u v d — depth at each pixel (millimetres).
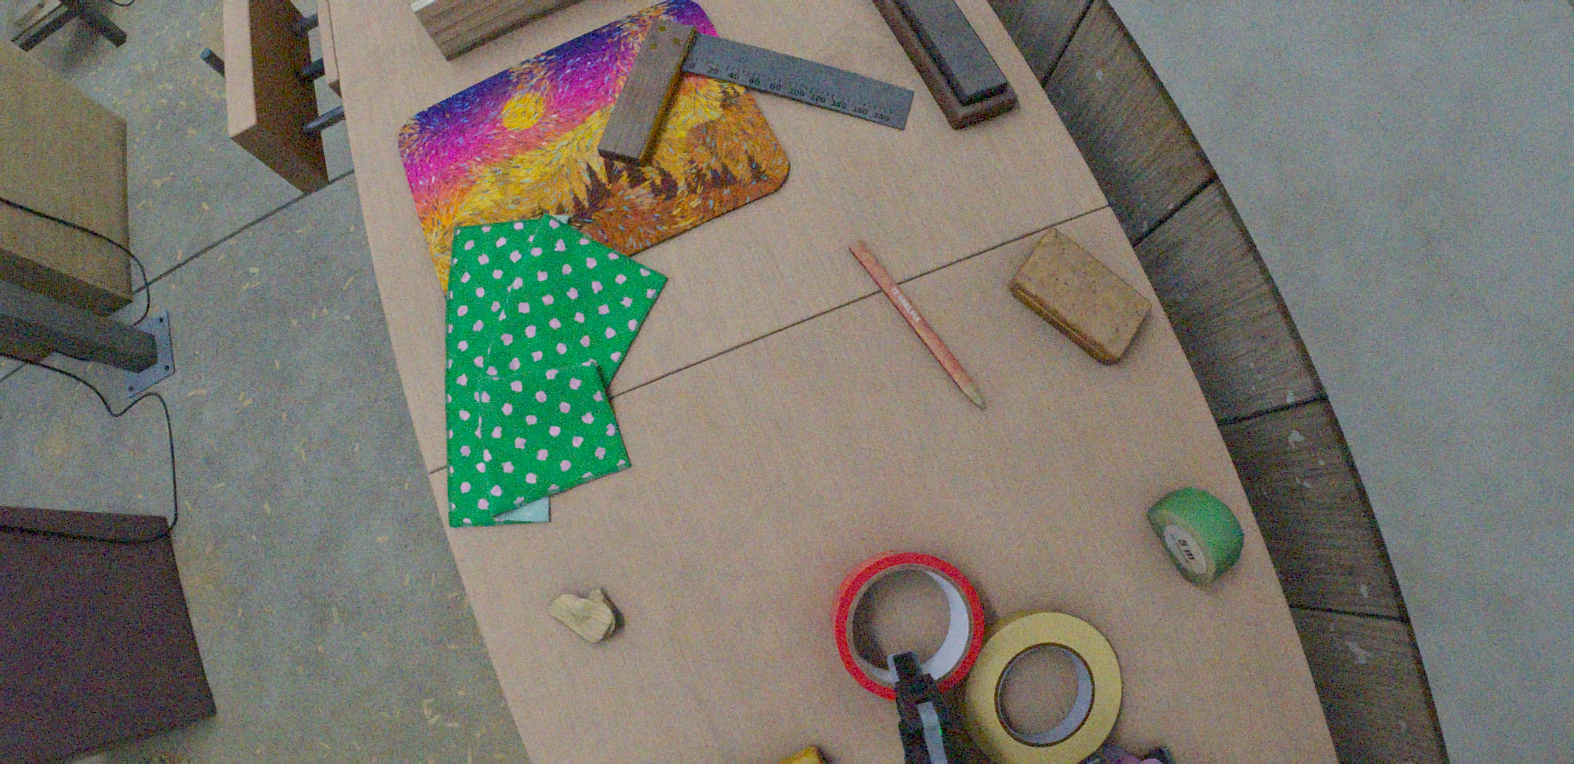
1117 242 593
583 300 574
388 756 1295
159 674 1175
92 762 1257
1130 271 588
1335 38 326
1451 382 335
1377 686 489
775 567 542
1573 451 263
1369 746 513
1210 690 523
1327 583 528
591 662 527
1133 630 533
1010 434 561
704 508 549
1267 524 592
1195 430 563
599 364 566
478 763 1299
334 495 1393
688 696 523
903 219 594
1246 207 460
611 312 574
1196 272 574
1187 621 534
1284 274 448
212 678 1312
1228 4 391
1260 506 595
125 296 1446
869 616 535
